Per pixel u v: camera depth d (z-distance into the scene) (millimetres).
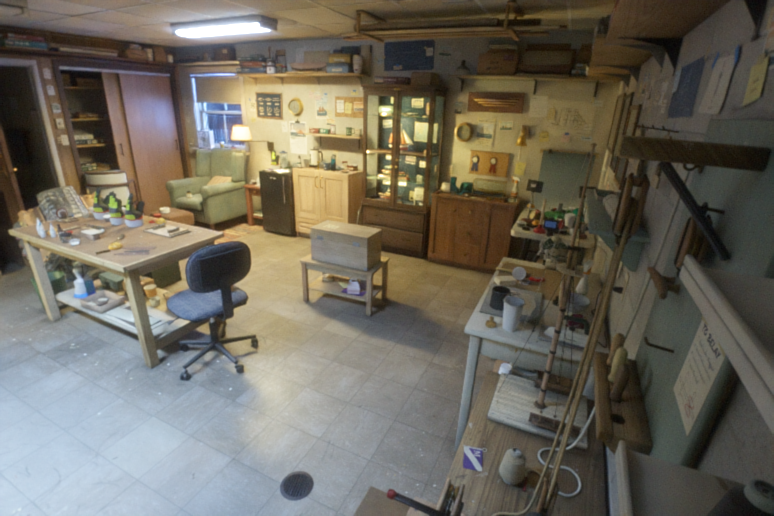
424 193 4193
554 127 3817
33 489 1643
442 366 2645
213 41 4841
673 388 735
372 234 3098
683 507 457
